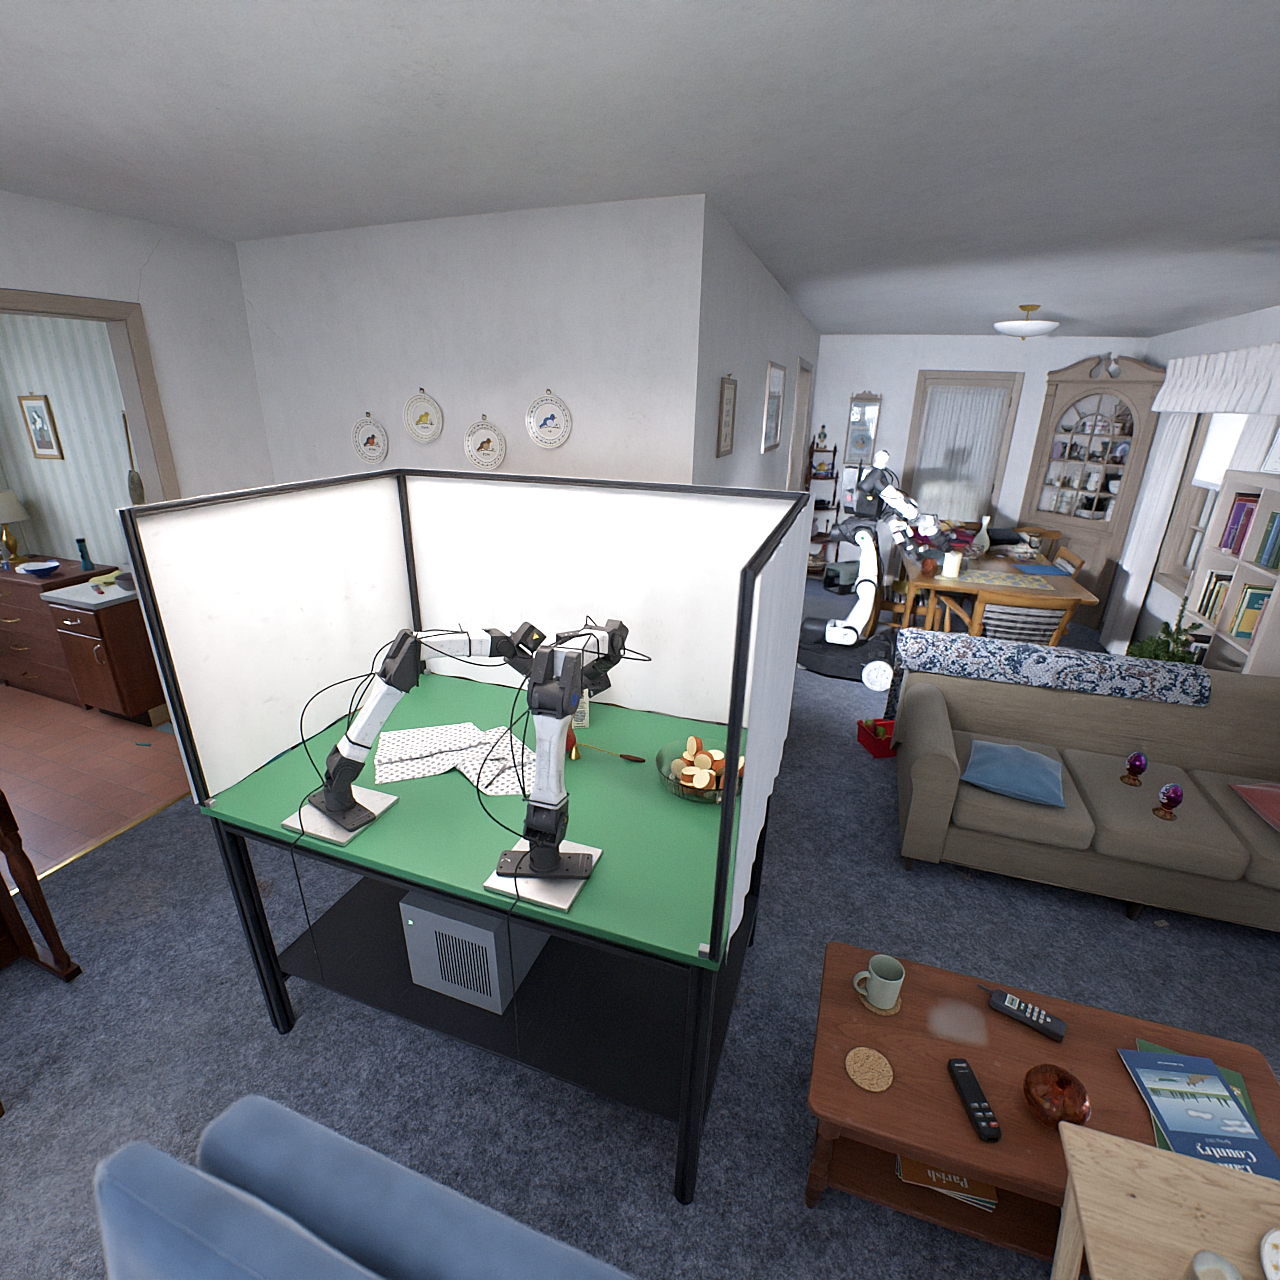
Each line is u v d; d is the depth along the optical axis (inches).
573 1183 58.14
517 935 65.96
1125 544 201.41
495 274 92.33
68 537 149.89
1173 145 58.00
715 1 40.14
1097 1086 51.00
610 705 88.18
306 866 97.84
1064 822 85.84
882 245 102.34
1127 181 68.18
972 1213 51.75
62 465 141.67
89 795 113.08
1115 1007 76.26
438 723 76.33
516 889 48.75
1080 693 104.09
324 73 49.77
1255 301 130.48
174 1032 70.83
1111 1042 54.74
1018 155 63.12
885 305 163.06
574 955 72.32
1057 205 77.94
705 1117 56.32
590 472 97.79
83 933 83.54
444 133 61.98
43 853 98.04
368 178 75.01
